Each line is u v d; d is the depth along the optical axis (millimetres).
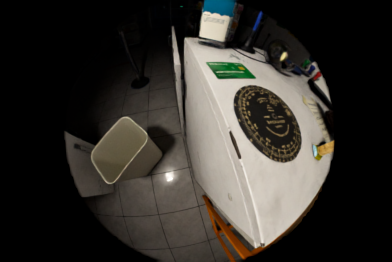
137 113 1106
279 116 111
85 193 360
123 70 1481
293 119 115
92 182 469
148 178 824
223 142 111
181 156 960
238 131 94
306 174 81
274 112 112
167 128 1071
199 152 300
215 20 126
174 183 841
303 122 120
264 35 2140
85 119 955
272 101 122
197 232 659
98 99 1129
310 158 92
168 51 1928
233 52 189
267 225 56
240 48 210
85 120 949
